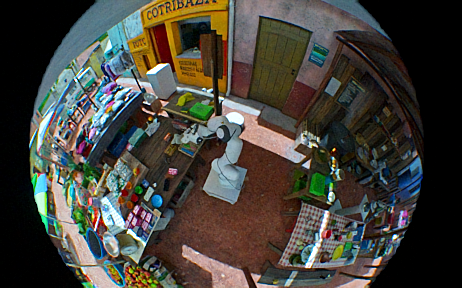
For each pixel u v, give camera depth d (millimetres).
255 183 1900
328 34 773
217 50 846
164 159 1317
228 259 1316
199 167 2015
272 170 2006
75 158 1927
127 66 1615
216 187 1255
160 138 1454
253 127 2429
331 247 736
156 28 1895
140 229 870
